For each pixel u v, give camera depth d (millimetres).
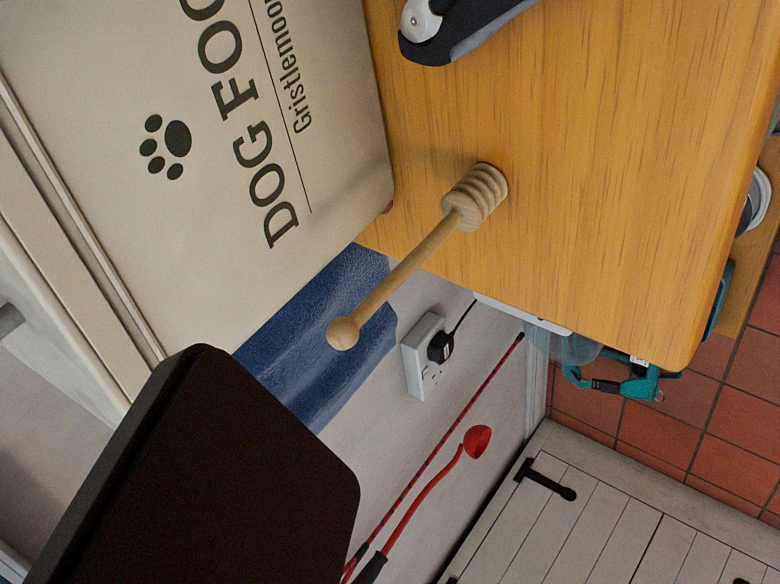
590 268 299
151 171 220
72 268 206
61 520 63
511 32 246
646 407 1732
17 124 180
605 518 1802
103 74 196
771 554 1681
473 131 288
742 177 233
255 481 75
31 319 229
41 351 259
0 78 171
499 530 1814
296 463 82
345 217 312
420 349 1106
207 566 66
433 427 1380
